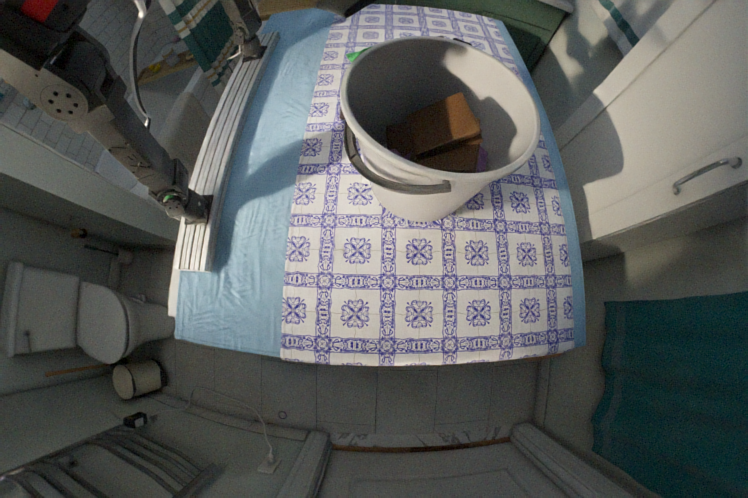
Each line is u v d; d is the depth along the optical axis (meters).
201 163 0.492
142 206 0.796
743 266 0.220
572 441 0.711
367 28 0.645
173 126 0.935
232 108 0.528
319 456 0.819
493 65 0.303
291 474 0.664
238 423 0.972
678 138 0.248
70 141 0.698
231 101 0.535
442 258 0.475
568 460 0.621
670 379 0.333
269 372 1.101
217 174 0.486
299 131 0.541
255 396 1.068
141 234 0.895
